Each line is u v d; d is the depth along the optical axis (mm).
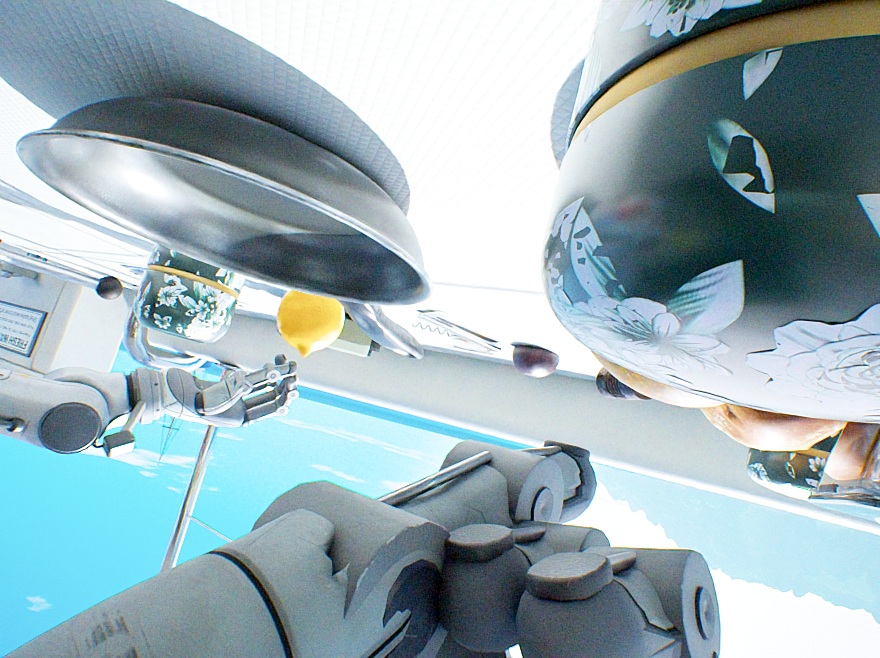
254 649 53
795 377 72
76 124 199
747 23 65
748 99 61
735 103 62
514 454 100
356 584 61
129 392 590
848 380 68
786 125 57
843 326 59
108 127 193
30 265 894
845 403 76
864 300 56
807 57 58
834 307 58
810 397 78
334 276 370
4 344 1113
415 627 67
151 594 56
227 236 361
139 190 313
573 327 96
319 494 76
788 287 59
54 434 486
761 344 68
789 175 56
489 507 89
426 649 71
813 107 57
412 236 256
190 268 464
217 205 343
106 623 52
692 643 63
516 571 69
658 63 73
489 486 91
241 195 319
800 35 60
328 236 354
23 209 560
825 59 57
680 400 175
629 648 53
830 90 56
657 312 73
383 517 69
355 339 655
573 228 79
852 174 53
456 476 91
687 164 63
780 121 58
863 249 53
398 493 80
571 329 98
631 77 77
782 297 60
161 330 503
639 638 54
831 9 59
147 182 311
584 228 76
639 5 80
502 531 73
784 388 77
